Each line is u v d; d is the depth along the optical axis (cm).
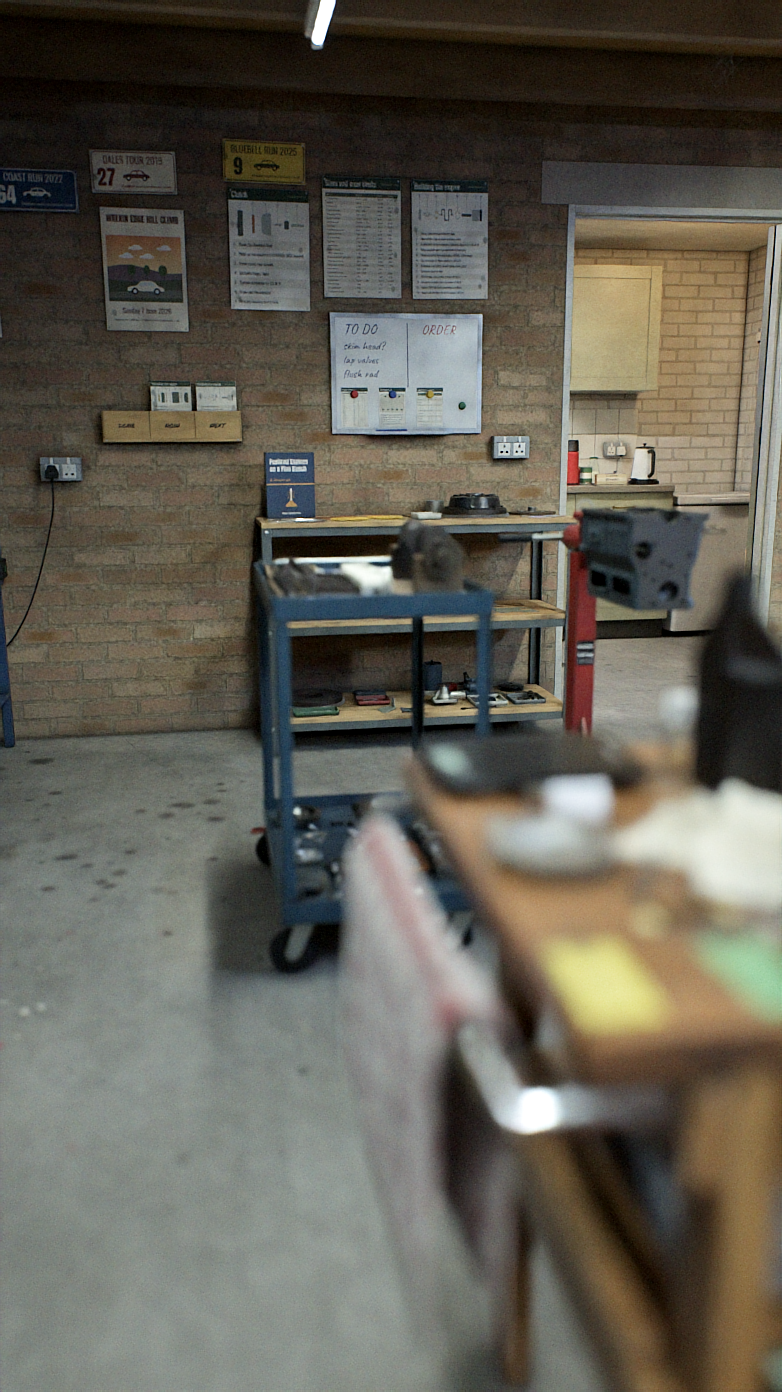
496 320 417.9
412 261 407.4
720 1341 69.7
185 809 337.1
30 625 414.0
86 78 351.9
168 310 396.9
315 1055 197.8
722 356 672.9
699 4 319.4
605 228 588.3
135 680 425.3
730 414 681.9
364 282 406.1
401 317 410.5
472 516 396.9
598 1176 96.3
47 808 339.4
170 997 219.6
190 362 402.6
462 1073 85.5
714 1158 66.5
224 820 326.5
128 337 397.2
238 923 254.1
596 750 112.9
